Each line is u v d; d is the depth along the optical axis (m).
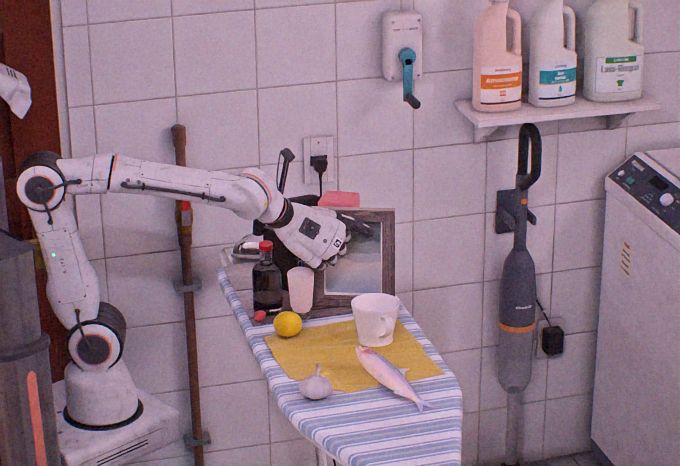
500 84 3.688
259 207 2.939
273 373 2.987
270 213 2.986
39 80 3.189
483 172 3.911
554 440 4.300
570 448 4.327
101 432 3.061
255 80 3.646
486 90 3.690
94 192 2.930
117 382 3.061
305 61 3.663
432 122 3.818
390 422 2.803
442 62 3.763
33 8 3.127
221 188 2.938
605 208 4.013
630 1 3.734
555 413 4.264
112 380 3.057
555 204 4.007
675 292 3.659
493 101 3.702
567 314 4.149
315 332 3.150
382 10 3.668
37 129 3.226
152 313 3.801
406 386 2.893
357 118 3.757
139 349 3.829
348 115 3.747
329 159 3.769
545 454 4.310
